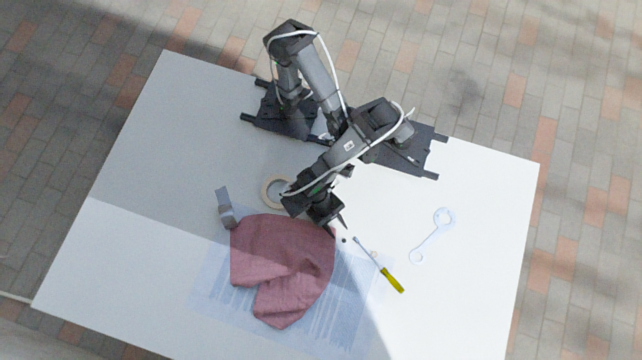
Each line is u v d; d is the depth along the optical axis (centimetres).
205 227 136.5
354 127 102.3
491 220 138.9
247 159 143.7
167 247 134.4
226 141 145.5
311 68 106.8
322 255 133.9
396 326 128.5
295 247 130.0
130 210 137.7
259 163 143.4
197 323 127.7
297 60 105.4
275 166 143.1
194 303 129.4
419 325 128.7
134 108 148.7
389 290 131.6
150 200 138.8
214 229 136.4
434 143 146.7
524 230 138.0
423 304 130.5
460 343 127.3
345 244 135.6
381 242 136.0
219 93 151.0
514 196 141.5
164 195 139.4
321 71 108.0
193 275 131.9
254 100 150.4
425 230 137.5
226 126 147.2
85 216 136.9
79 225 136.0
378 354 126.0
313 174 111.0
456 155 145.5
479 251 135.7
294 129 144.4
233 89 151.6
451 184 142.3
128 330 126.8
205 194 139.8
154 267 132.4
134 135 145.6
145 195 139.3
